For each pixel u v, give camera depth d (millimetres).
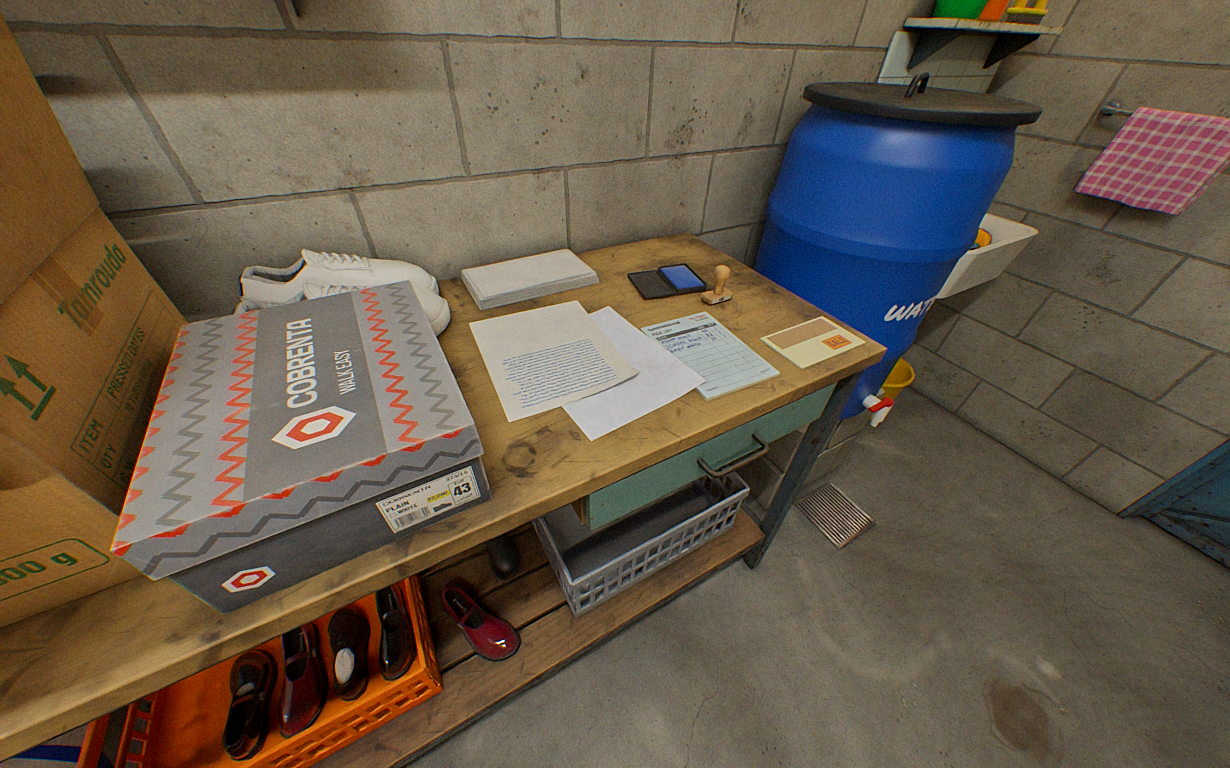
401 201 776
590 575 883
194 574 348
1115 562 1384
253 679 848
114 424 397
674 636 1166
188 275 687
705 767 963
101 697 344
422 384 443
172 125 584
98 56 522
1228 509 1355
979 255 1233
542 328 766
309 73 621
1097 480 1537
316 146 672
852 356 738
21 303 345
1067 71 1302
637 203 1030
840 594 1271
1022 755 1001
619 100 865
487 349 712
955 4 1049
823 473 1577
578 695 1056
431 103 714
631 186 994
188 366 451
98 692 343
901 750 999
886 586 1295
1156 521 1485
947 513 1502
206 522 323
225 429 386
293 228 720
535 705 1038
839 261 951
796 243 1003
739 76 967
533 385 647
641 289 887
